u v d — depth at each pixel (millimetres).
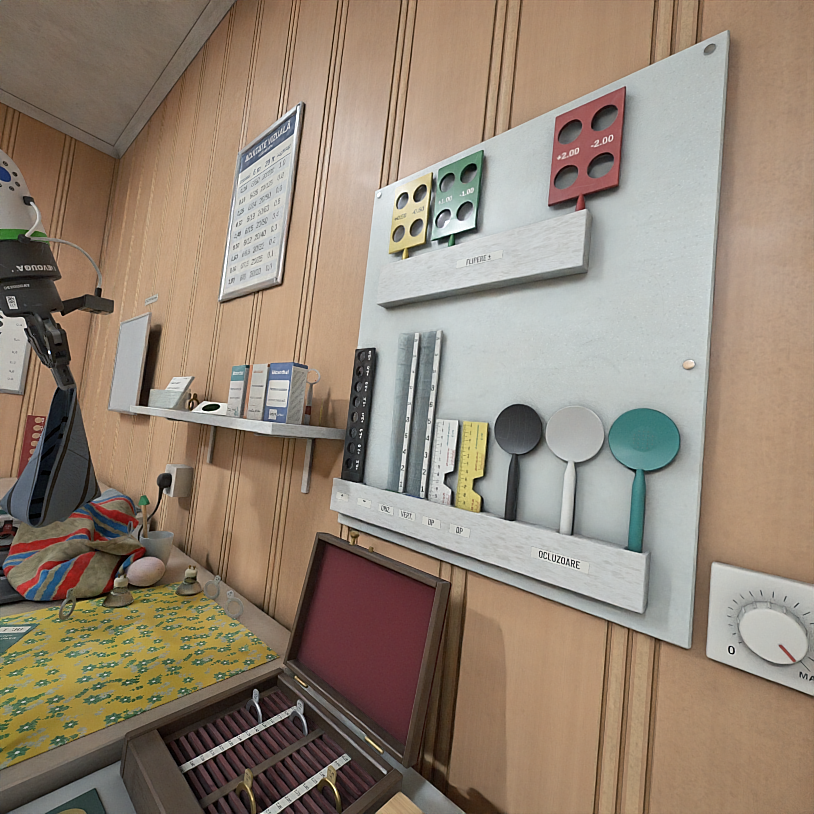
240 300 1049
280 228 939
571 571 403
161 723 455
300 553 759
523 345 490
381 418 637
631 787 381
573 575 401
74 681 538
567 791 416
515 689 463
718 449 366
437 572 552
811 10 358
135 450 1483
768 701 327
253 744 468
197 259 1288
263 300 967
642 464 385
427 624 477
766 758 324
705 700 353
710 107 389
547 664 443
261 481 879
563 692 429
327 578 603
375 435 642
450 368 559
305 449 786
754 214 369
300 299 861
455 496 530
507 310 510
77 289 2144
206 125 1374
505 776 460
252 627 726
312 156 893
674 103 410
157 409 933
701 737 352
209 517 1025
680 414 377
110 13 1449
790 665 312
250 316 1002
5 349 1943
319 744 470
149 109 1879
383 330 657
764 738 326
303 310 847
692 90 401
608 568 382
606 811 391
